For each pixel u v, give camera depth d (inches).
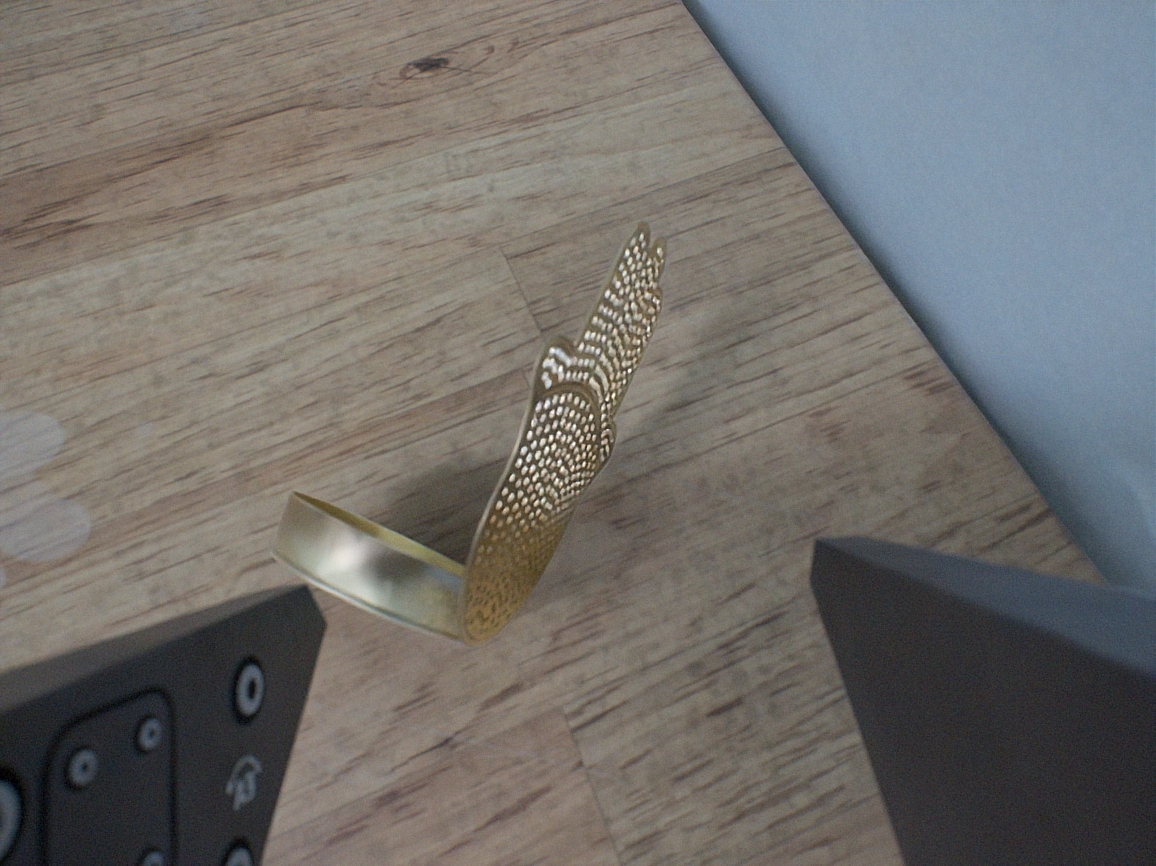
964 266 8.06
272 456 7.34
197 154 9.03
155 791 2.91
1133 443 6.89
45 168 8.95
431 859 5.86
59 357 7.84
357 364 7.77
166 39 9.89
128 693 2.80
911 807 3.20
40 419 7.54
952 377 7.65
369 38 9.87
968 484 7.13
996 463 7.22
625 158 8.94
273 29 9.96
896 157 8.43
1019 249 7.29
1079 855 1.99
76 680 2.55
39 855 2.34
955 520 6.98
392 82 9.52
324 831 5.95
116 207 8.69
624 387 6.79
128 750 2.78
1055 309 7.15
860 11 8.15
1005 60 6.68
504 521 5.25
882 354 7.75
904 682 3.13
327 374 7.72
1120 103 5.87
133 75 9.61
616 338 6.08
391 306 8.07
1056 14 6.10
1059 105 6.35
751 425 7.42
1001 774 2.37
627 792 6.04
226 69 9.64
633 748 6.18
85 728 2.58
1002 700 2.31
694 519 7.01
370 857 5.87
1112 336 6.68
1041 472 8.11
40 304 8.13
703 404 7.53
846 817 5.96
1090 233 6.51
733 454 7.29
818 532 6.95
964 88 7.21
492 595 5.64
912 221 8.57
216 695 3.38
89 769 2.55
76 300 8.14
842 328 7.89
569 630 6.59
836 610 4.03
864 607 3.55
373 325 7.97
